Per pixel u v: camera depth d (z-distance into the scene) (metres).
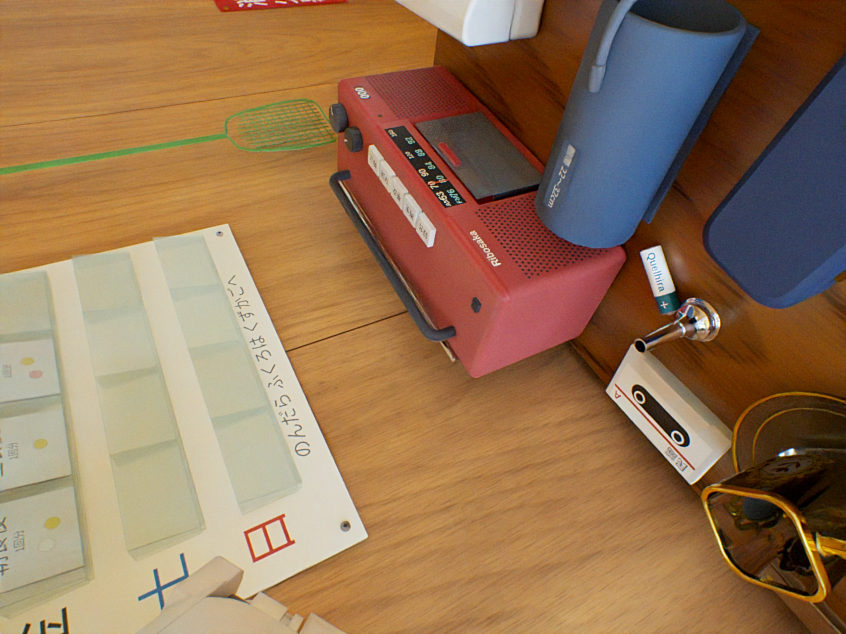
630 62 0.277
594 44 0.292
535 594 0.377
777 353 0.330
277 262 0.557
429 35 0.960
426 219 0.422
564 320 0.438
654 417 0.428
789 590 0.280
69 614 0.335
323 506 0.395
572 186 0.340
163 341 0.472
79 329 0.470
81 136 0.656
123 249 0.537
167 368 0.455
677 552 0.408
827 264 0.255
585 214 0.346
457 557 0.388
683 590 0.391
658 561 0.402
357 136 0.489
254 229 0.585
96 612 0.337
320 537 0.381
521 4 0.399
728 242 0.295
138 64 0.780
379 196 0.499
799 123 0.247
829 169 0.242
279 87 0.785
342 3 1.008
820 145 0.243
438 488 0.420
